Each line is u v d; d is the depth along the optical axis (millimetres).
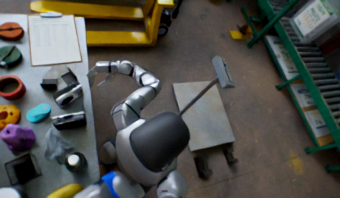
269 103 2410
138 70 818
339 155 2434
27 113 757
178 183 543
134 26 2228
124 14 2144
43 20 956
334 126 1984
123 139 583
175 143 410
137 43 2037
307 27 2300
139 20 2241
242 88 2366
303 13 2325
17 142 640
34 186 679
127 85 1893
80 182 730
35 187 678
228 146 1970
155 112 1869
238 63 2529
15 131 634
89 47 1931
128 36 2035
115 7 2145
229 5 3021
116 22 2170
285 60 2587
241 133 2087
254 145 2077
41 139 746
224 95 2229
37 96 806
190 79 2168
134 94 661
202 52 2401
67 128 785
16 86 795
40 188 682
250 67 2572
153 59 2120
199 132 1846
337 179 2257
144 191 914
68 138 779
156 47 2203
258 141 2116
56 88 845
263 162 2024
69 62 911
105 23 2116
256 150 2059
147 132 407
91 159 775
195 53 2356
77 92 816
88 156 776
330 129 2022
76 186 682
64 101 786
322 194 2097
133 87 1904
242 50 2664
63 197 648
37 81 831
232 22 2859
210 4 2871
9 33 852
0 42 847
